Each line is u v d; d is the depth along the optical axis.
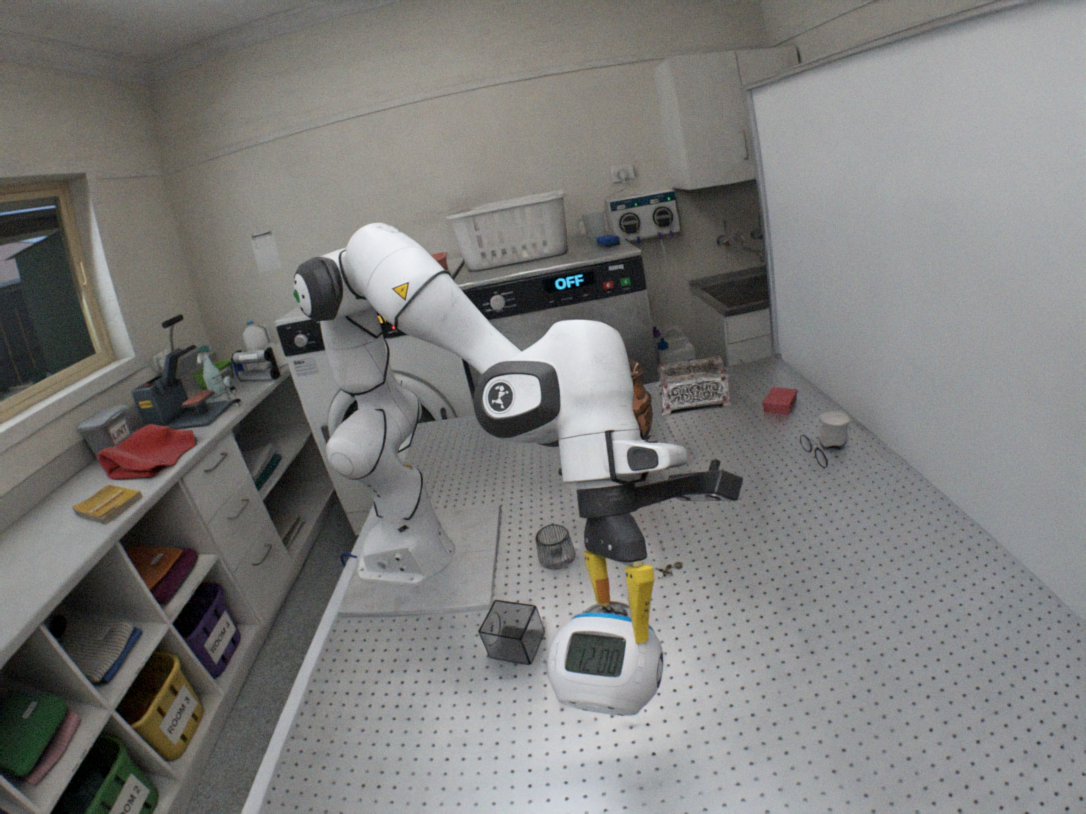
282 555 1.907
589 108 2.437
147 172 2.199
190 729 1.051
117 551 1.085
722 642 0.684
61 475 1.345
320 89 2.335
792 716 0.519
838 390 1.288
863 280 1.091
